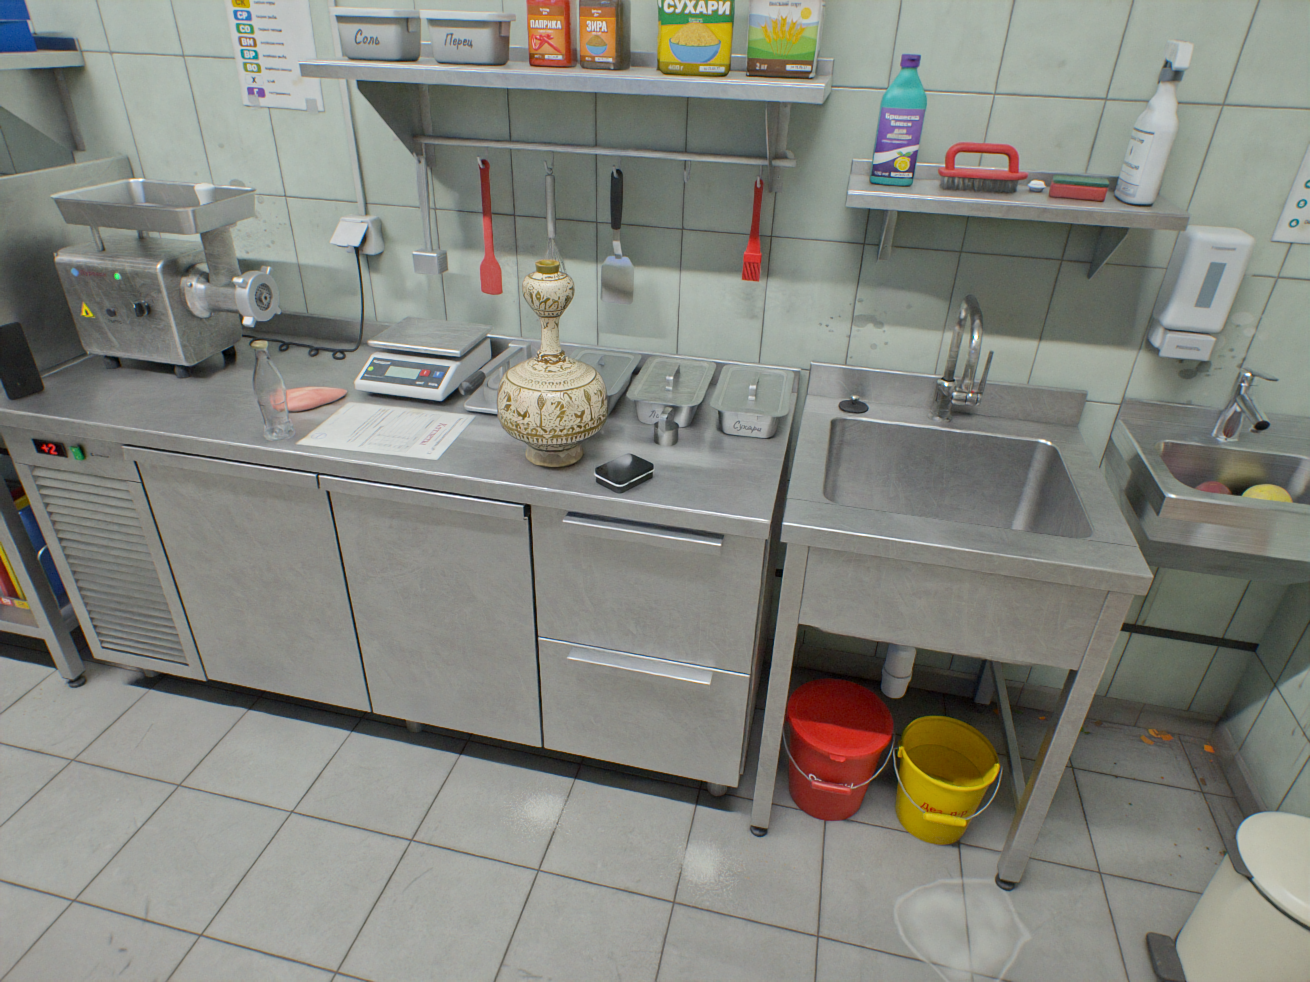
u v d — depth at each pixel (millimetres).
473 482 1536
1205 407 1745
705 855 1810
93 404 1761
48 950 1588
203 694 2188
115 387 1842
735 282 1858
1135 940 1669
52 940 1605
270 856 1777
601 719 1800
